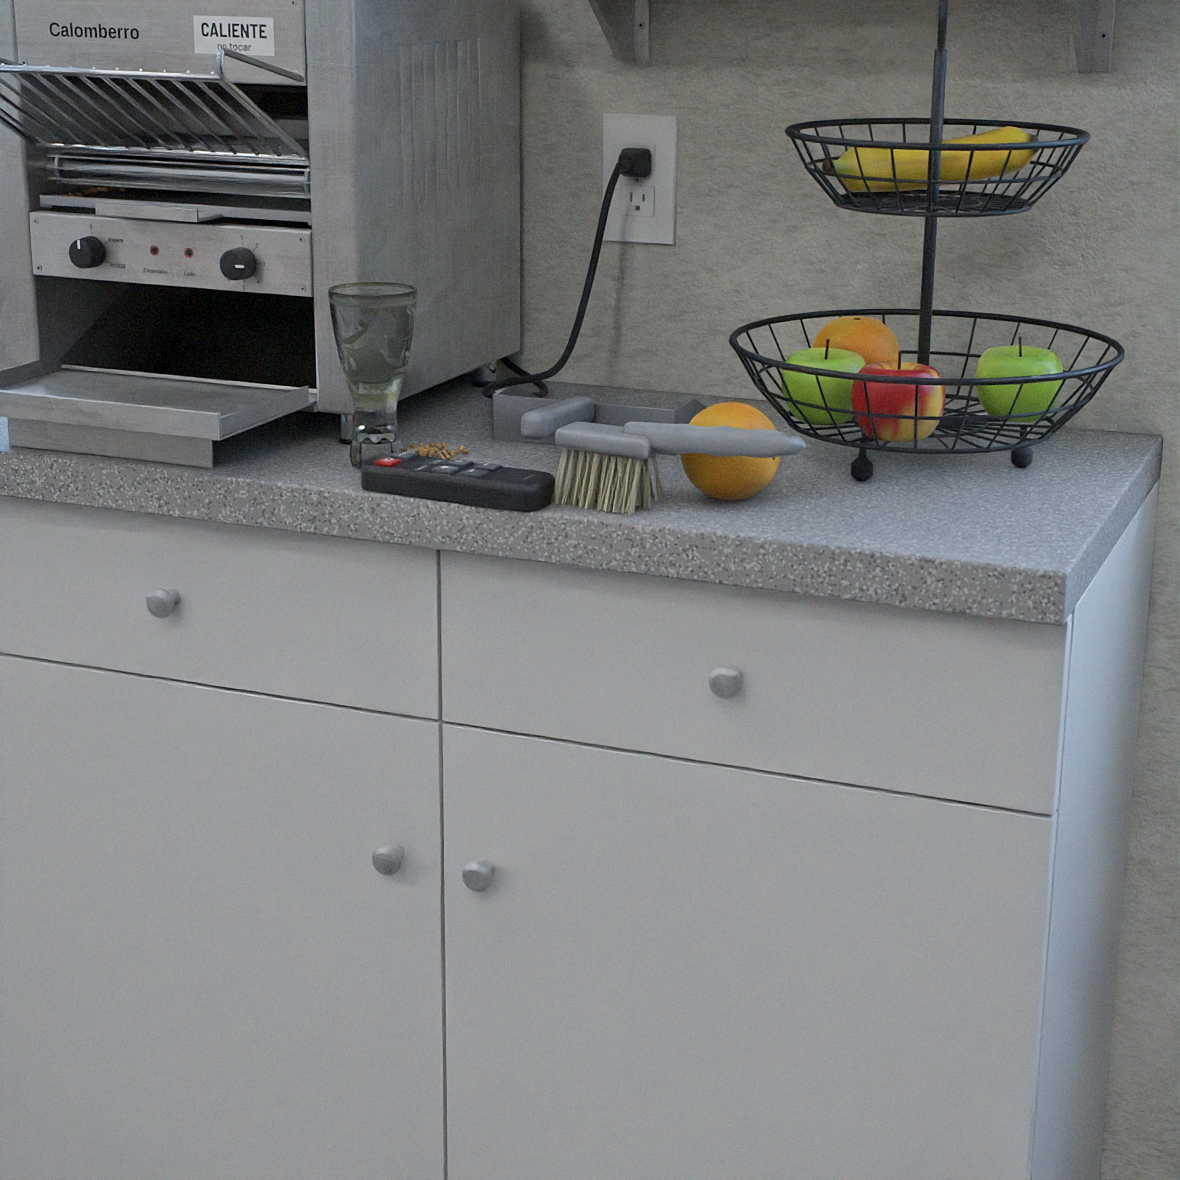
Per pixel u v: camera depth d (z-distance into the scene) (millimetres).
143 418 1723
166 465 1773
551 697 1713
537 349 2120
